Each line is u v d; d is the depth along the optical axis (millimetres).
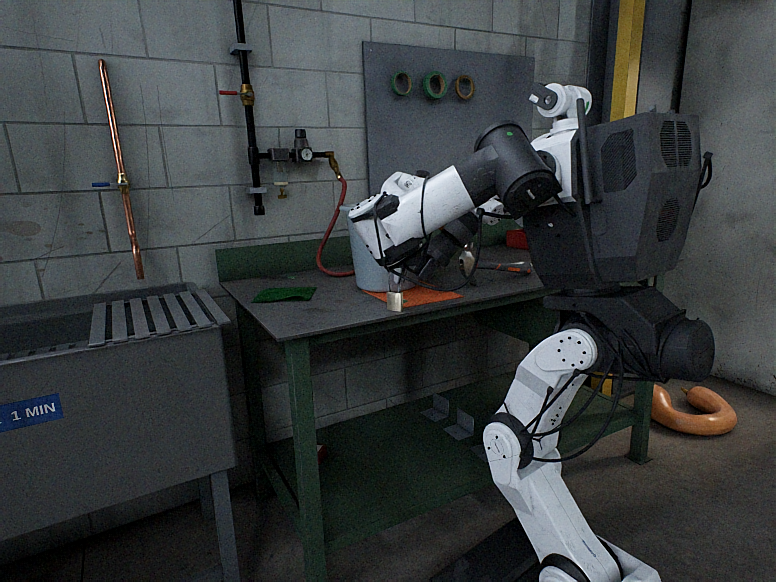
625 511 1819
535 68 2358
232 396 1949
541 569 1214
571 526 1199
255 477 1958
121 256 1665
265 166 1835
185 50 1638
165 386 1181
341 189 1999
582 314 996
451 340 2441
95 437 1129
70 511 1136
